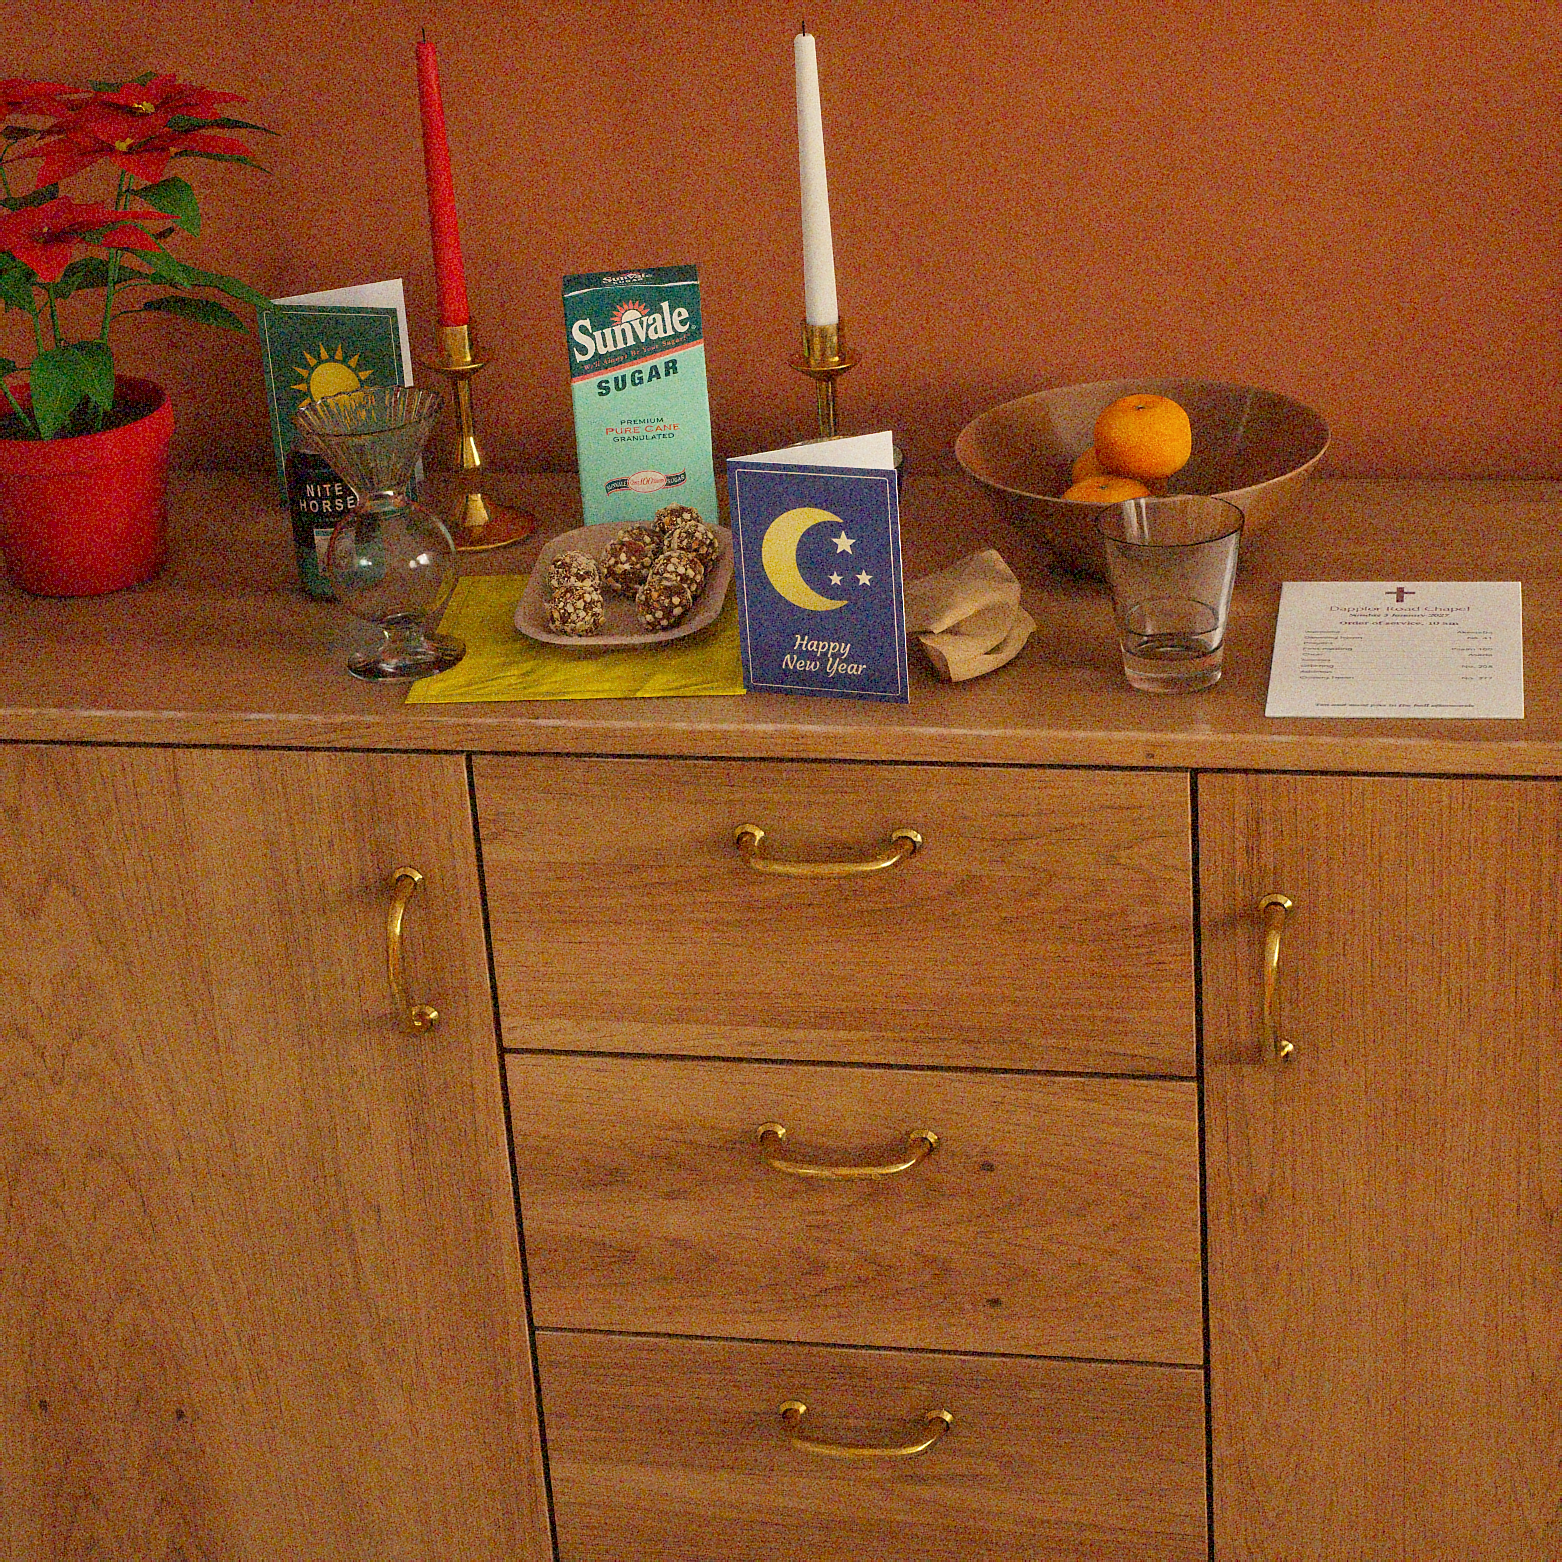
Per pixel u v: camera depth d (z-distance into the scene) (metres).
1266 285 2.509
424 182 2.602
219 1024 2.392
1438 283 2.485
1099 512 2.300
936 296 2.560
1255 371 2.536
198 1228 2.463
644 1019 2.326
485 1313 2.444
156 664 2.373
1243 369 2.537
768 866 2.214
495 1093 2.371
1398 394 2.522
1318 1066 2.242
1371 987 2.213
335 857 2.322
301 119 2.601
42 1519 2.595
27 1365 2.541
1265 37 2.440
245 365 2.689
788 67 2.514
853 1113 2.323
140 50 2.605
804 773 2.231
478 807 2.287
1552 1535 2.347
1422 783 2.152
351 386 2.570
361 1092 2.392
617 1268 2.408
